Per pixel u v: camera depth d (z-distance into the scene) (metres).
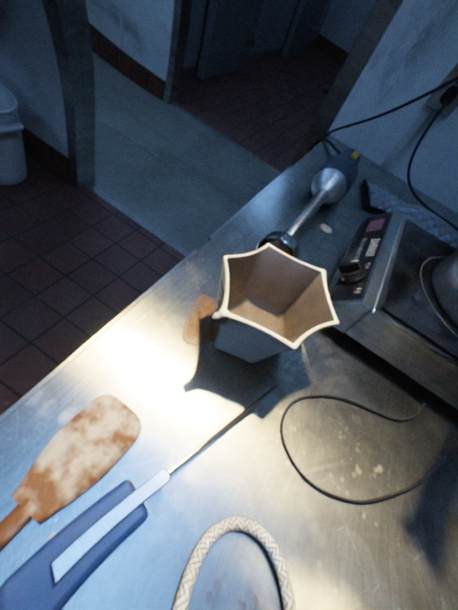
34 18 1.333
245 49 3.676
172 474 0.314
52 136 1.658
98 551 0.252
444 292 0.486
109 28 2.646
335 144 0.976
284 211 0.662
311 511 0.337
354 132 1.000
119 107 2.459
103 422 0.314
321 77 4.926
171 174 2.178
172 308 0.428
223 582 0.282
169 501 0.300
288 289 0.450
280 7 4.086
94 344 0.364
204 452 0.336
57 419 0.309
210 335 0.422
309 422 0.397
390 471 0.395
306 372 0.440
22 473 0.278
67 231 1.601
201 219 2.007
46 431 0.300
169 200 2.010
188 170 2.274
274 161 2.798
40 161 1.812
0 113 1.401
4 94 1.519
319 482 0.357
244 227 0.586
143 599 0.262
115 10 2.554
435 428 0.458
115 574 0.264
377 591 0.321
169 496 0.302
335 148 0.921
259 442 0.361
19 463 0.281
